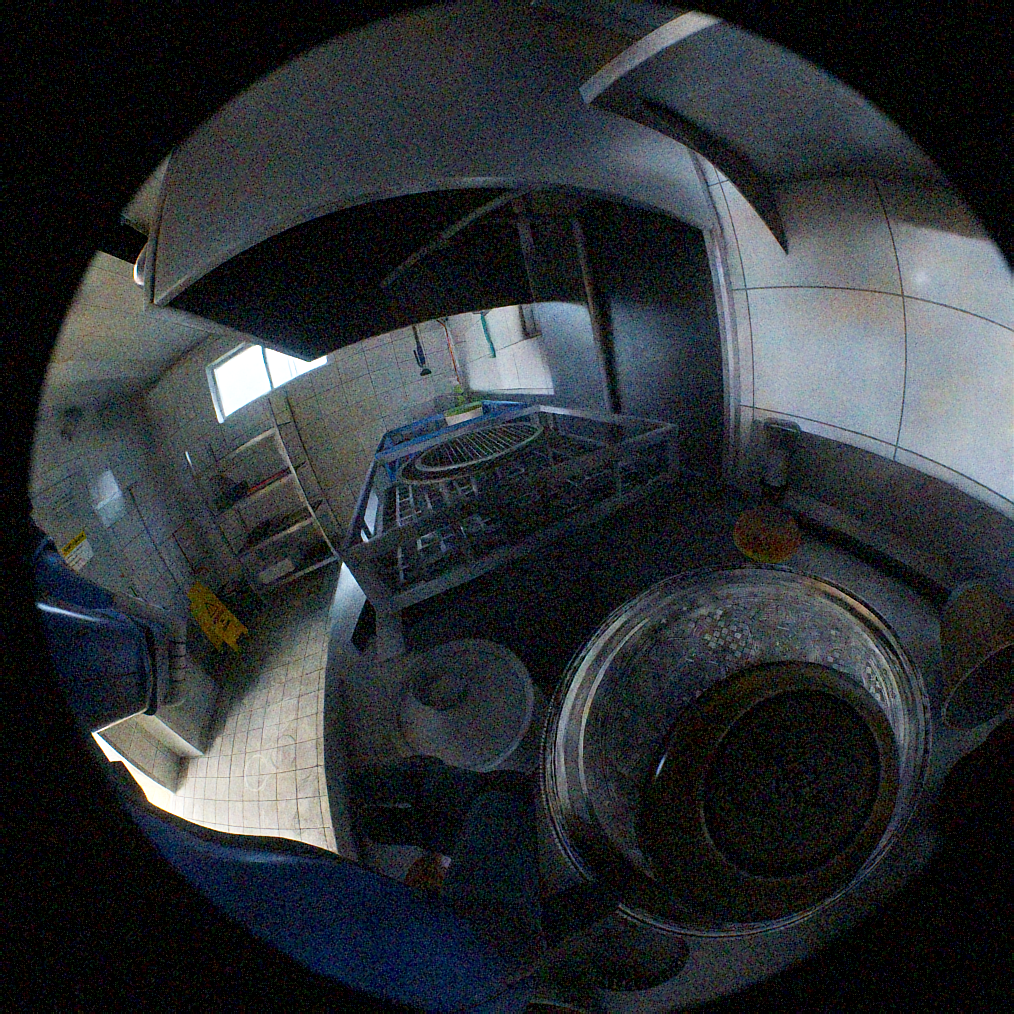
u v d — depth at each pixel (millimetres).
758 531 274
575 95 97
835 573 222
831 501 314
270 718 842
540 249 601
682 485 462
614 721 159
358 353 1859
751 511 300
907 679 79
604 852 81
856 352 205
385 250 500
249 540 1581
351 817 102
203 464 1369
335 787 120
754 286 290
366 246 469
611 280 478
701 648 191
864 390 217
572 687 182
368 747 167
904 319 117
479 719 132
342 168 81
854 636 140
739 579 234
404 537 296
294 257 378
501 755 118
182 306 75
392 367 2044
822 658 141
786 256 217
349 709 200
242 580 1690
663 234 325
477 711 136
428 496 603
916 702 60
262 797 429
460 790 53
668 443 434
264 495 1808
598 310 538
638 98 65
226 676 1024
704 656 184
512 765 145
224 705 814
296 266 395
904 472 189
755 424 401
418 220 495
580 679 189
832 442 286
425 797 52
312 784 594
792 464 363
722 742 73
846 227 112
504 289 695
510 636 269
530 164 143
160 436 977
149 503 866
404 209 459
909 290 88
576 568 359
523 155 136
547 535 385
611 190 183
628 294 464
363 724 187
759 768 58
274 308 302
